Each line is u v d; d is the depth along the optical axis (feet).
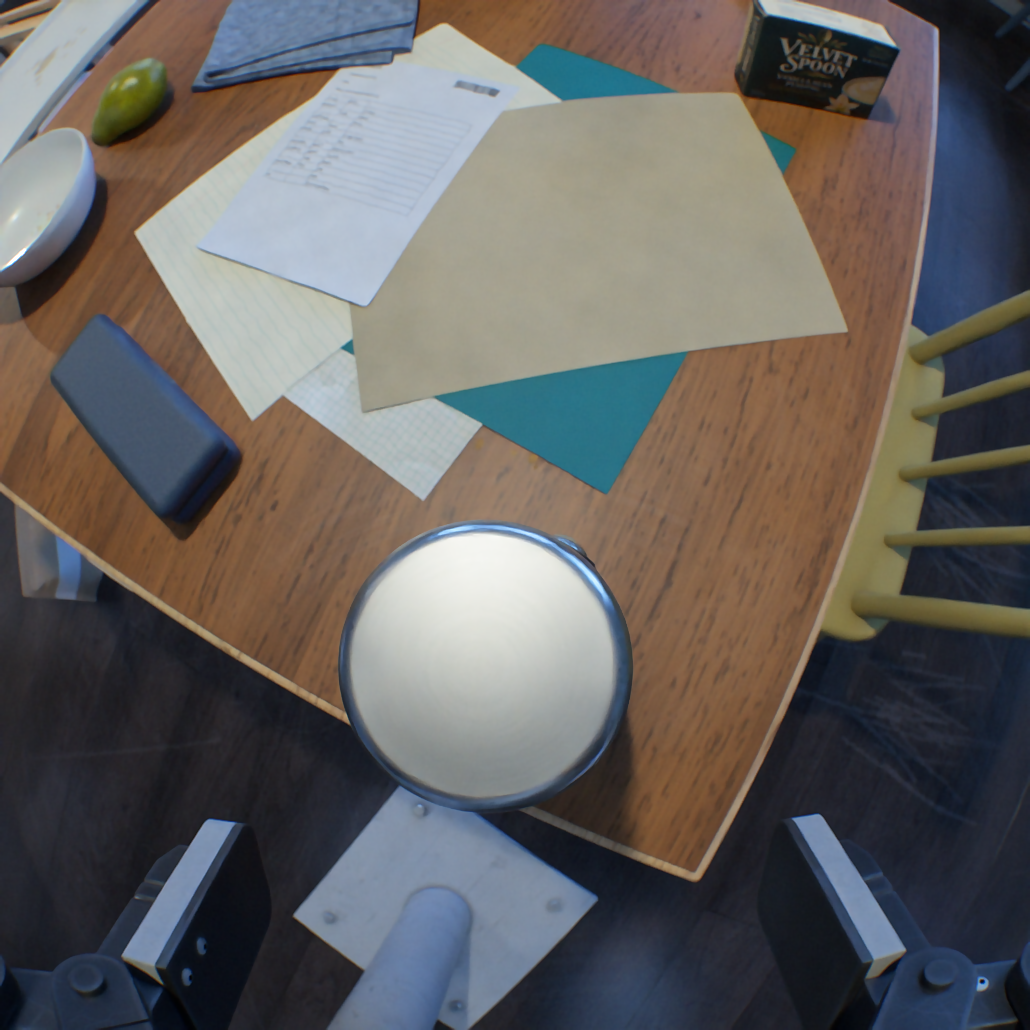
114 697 3.713
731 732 1.129
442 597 0.354
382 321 1.292
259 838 3.516
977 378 3.597
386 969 2.298
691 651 1.158
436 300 1.289
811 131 1.311
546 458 1.226
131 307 1.368
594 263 1.279
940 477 3.527
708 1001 3.155
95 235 1.424
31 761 3.692
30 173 1.372
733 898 3.261
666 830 1.110
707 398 1.225
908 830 3.215
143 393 1.191
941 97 3.987
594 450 1.222
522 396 1.247
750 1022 3.096
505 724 0.341
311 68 1.429
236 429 1.290
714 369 1.233
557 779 0.338
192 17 1.574
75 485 1.308
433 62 1.415
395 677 0.350
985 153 3.870
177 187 1.419
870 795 3.283
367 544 1.232
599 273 1.274
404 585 0.358
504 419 1.242
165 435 1.171
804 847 0.280
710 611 1.166
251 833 0.318
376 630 0.356
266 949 3.398
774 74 1.232
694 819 1.109
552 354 1.253
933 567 3.451
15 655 3.818
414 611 0.354
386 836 3.433
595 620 0.349
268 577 1.237
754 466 1.199
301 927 3.412
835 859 0.267
